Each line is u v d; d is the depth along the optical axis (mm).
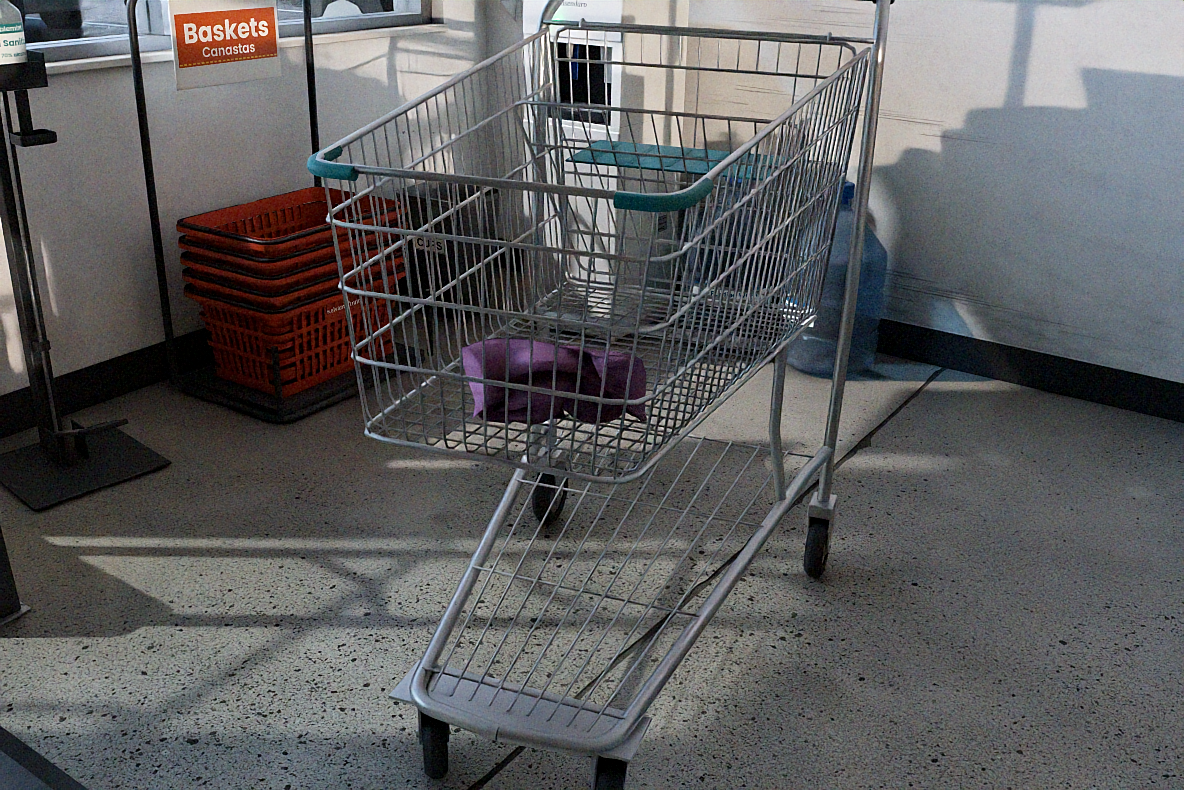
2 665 1767
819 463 1935
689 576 2066
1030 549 2176
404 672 1785
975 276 2938
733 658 1838
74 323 2619
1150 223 2656
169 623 1889
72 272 2583
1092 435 2673
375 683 1757
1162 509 2335
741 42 3101
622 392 1308
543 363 1280
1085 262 2770
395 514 2254
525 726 1412
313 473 2410
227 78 2712
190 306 2885
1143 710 1725
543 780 1567
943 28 2786
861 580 2063
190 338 2905
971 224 2902
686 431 1324
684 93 3159
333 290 2705
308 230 2591
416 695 1446
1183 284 2656
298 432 2597
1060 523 2273
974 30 2745
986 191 2853
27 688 1717
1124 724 1694
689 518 2265
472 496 2331
